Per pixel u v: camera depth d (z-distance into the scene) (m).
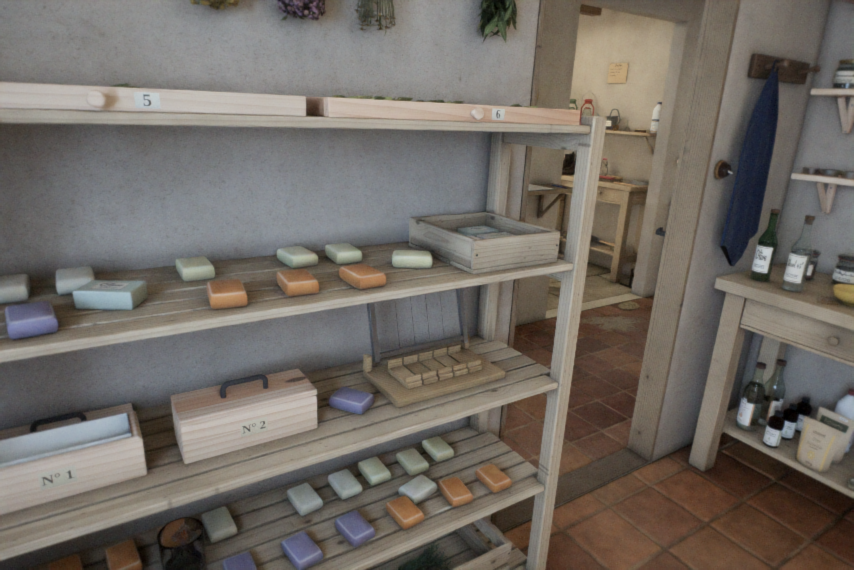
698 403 2.487
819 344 1.902
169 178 1.070
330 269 1.121
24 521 0.831
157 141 1.042
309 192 1.230
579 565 1.826
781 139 2.239
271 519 1.275
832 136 2.214
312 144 1.203
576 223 1.228
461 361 1.360
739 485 2.263
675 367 2.289
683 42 4.000
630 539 1.948
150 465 0.971
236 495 1.344
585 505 2.109
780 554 1.906
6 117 0.643
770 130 2.063
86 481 0.894
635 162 4.999
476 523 1.558
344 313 1.364
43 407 1.061
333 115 0.869
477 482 1.434
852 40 2.113
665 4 3.778
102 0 0.936
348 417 1.150
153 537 1.204
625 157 5.081
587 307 4.285
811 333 1.920
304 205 1.232
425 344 1.366
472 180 1.461
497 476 1.419
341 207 1.281
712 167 2.032
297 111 0.837
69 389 1.077
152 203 1.066
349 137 1.244
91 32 0.940
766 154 2.094
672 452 2.479
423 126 0.944
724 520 2.060
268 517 1.280
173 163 1.067
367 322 1.408
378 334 1.437
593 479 2.256
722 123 1.988
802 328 1.942
